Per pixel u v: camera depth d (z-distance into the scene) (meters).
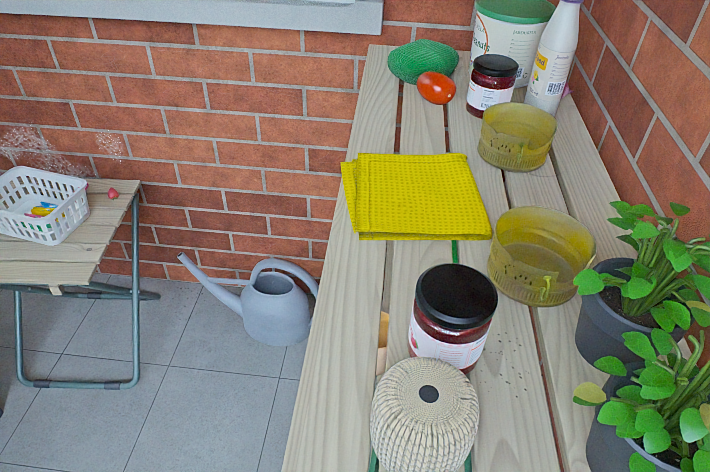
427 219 0.583
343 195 0.627
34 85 1.180
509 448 0.393
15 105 1.222
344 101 1.130
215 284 1.401
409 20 1.001
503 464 0.384
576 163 0.696
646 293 0.358
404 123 0.762
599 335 0.421
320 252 1.445
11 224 1.055
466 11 0.979
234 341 1.427
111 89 1.168
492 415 0.414
